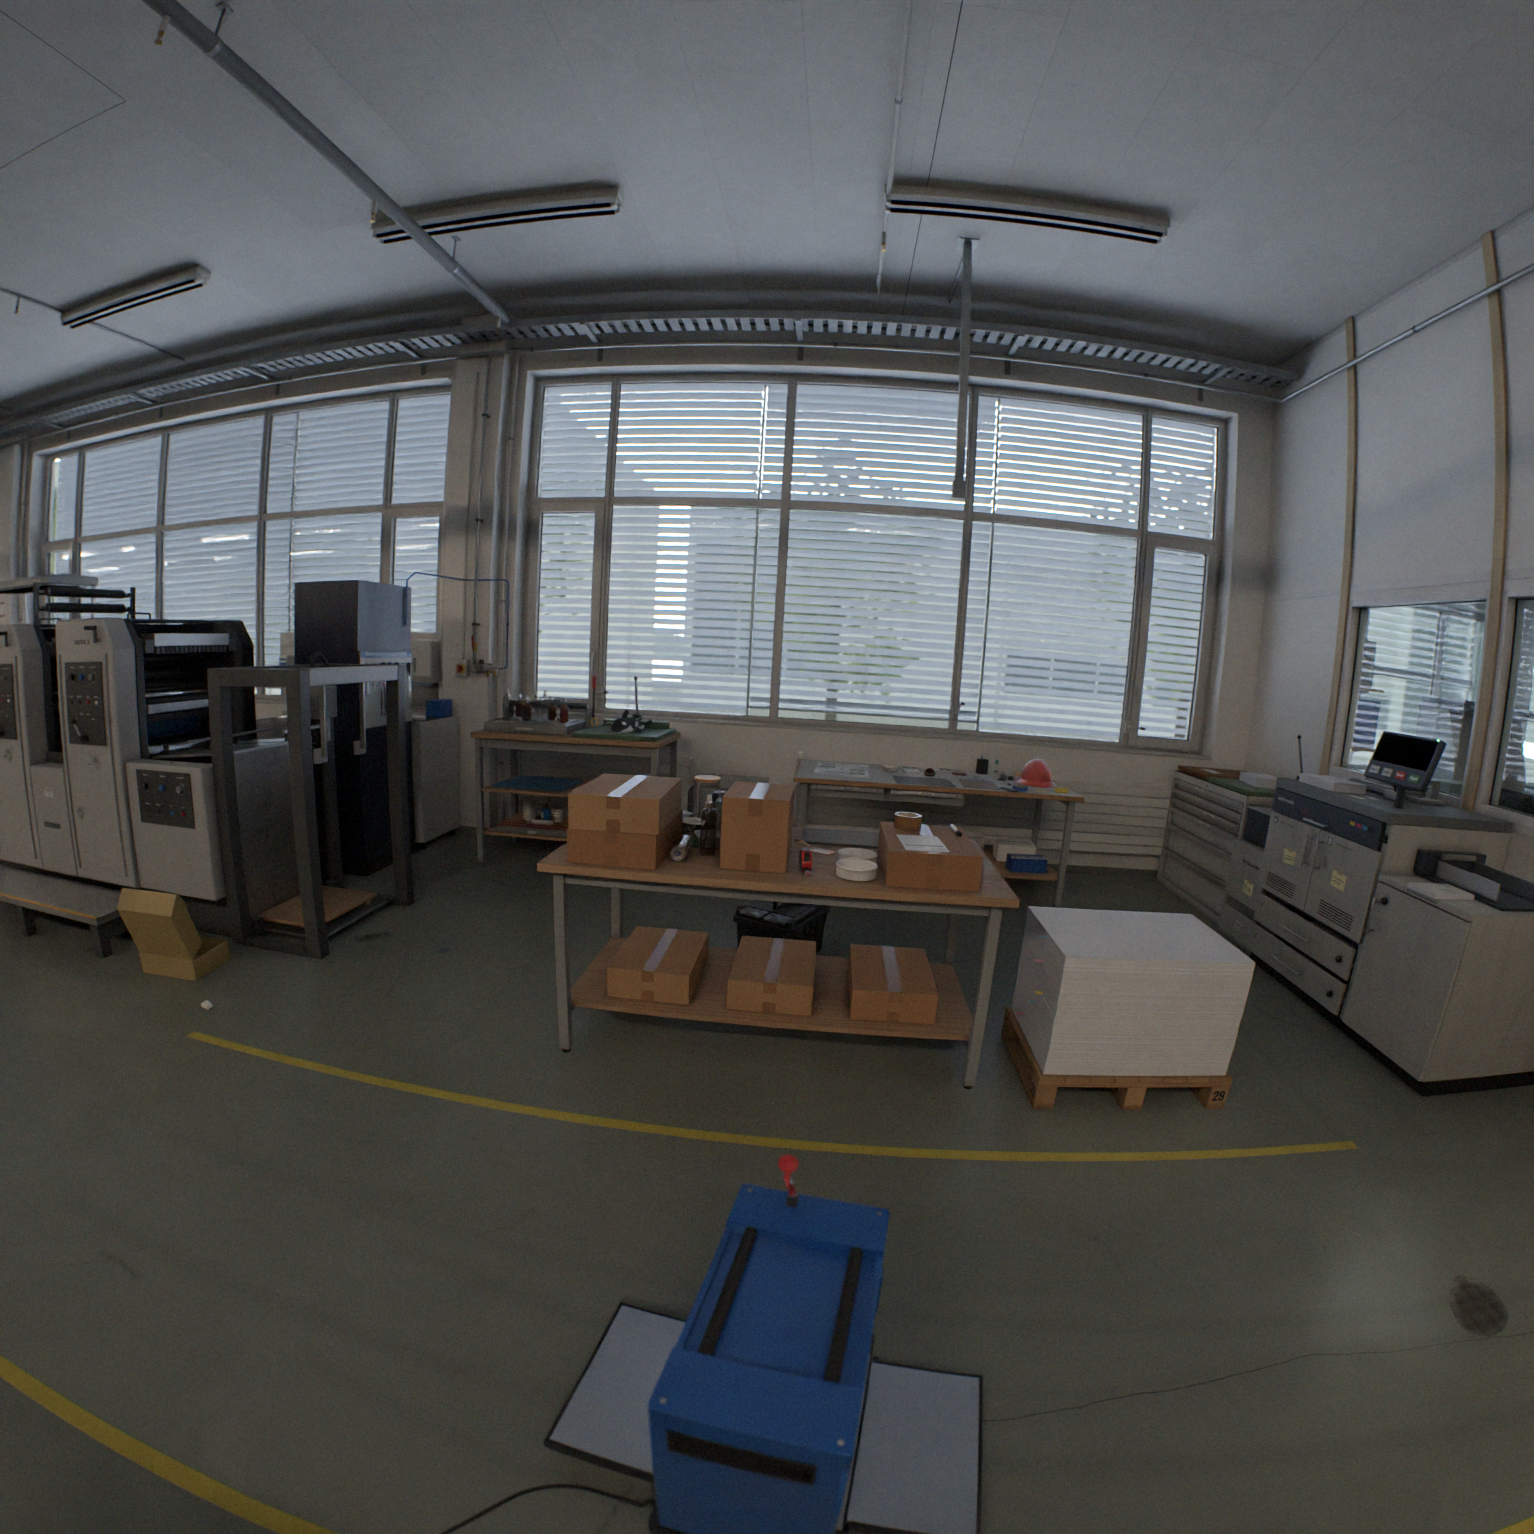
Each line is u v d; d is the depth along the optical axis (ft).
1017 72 7.189
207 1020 7.823
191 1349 3.571
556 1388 3.999
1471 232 7.605
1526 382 7.467
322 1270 4.605
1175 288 12.165
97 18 4.418
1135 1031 7.447
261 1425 3.205
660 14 6.534
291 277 12.431
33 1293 3.466
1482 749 8.998
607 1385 3.898
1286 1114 7.268
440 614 17.414
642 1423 3.647
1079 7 5.841
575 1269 5.100
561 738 14.820
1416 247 8.551
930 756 17.183
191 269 11.127
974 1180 6.450
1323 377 12.474
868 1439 3.617
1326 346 12.461
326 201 9.917
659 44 7.089
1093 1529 3.044
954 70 7.332
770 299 14.890
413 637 17.578
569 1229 5.532
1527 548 7.953
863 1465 3.435
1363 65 5.365
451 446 16.087
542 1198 5.865
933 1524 3.038
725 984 9.109
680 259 13.141
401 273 12.995
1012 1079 8.260
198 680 11.778
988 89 7.619
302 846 9.669
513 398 16.082
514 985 9.950
